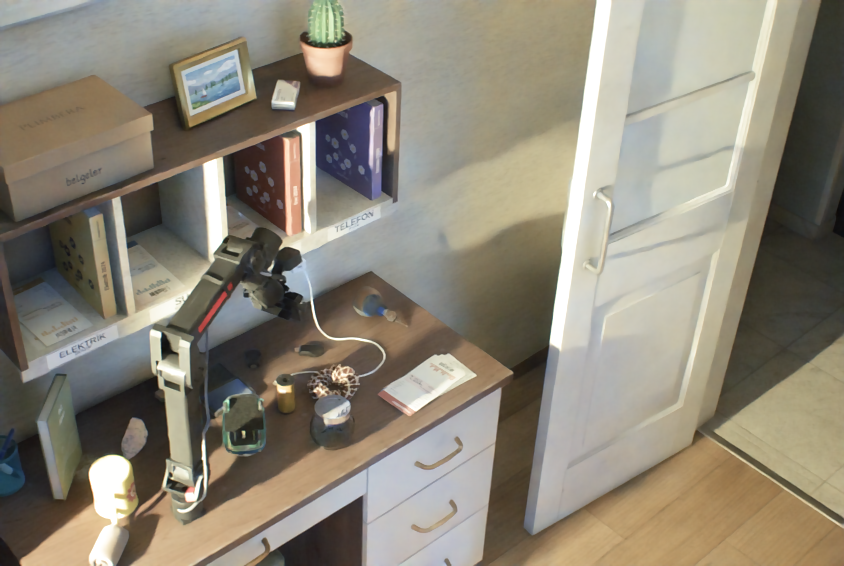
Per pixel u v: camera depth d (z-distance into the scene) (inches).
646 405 132.33
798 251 180.24
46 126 79.86
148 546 90.19
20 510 92.32
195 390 86.41
